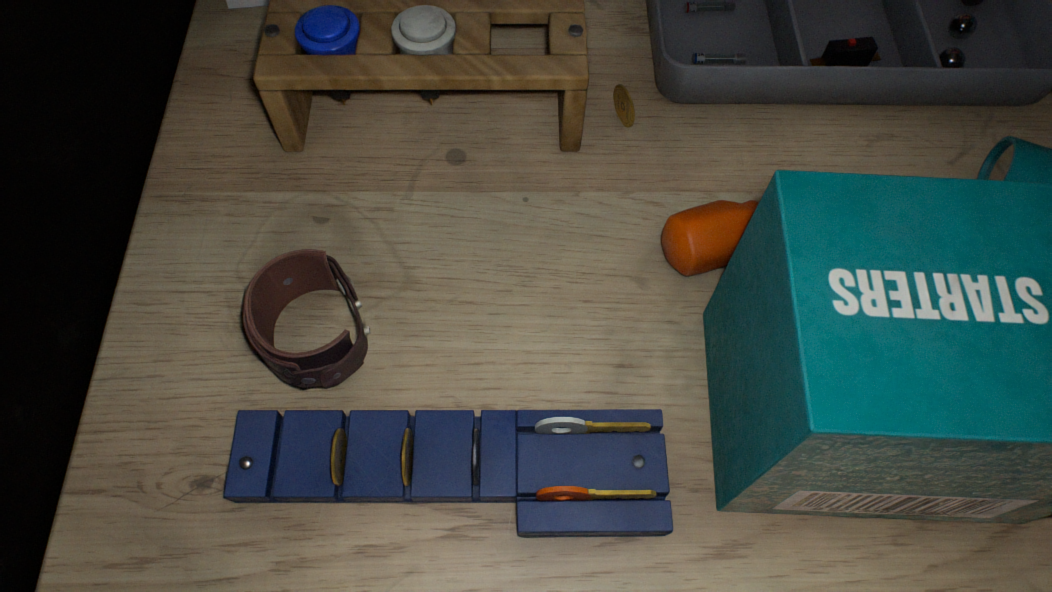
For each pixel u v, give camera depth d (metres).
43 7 1.670
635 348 0.371
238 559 0.323
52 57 1.600
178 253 0.394
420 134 0.431
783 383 0.253
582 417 0.340
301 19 0.385
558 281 0.388
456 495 0.323
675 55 0.458
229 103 0.441
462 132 0.432
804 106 0.444
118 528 0.329
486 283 0.387
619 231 0.402
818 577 0.322
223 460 0.343
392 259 0.393
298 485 0.324
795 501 0.309
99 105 1.538
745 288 0.304
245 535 0.328
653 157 0.425
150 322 0.375
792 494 0.299
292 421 0.338
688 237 0.364
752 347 0.290
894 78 0.418
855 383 0.234
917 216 0.263
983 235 0.260
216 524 0.330
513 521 0.332
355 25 0.383
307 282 0.373
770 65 0.455
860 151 0.429
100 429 0.349
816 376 0.235
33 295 1.334
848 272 0.253
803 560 0.325
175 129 0.432
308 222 0.403
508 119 0.437
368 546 0.327
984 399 0.232
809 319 0.244
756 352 0.285
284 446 0.332
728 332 0.327
